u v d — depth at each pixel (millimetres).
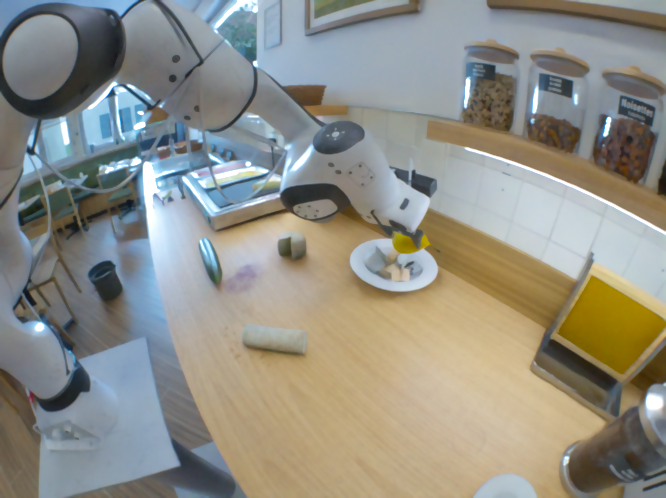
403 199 413
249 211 918
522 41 330
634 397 235
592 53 226
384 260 657
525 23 303
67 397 226
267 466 281
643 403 117
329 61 791
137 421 325
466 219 612
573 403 293
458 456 278
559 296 433
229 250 784
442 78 524
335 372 439
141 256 2310
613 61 199
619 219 291
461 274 657
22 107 87
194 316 542
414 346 484
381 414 363
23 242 205
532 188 446
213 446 916
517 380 377
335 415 365
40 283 1142
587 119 295
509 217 513
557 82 229
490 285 589
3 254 159
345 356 470
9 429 507
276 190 988
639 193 158
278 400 386
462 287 632
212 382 403
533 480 202
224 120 273
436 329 518
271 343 457
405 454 297
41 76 84
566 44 260
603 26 181
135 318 1593
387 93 671
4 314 144
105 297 1675
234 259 743
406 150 692
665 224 133
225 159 1876
